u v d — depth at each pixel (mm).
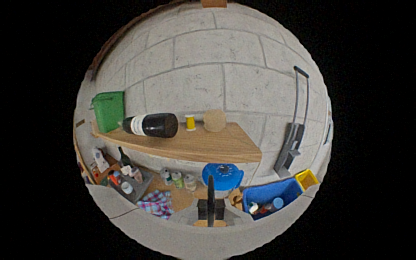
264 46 175
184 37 217
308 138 251
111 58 253
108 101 237
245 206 292
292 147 255
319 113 164
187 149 143
